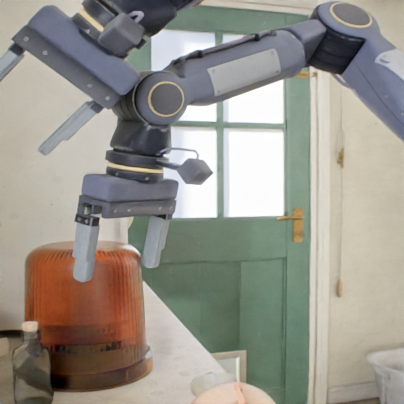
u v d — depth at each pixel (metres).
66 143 0.744
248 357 2.186
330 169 2.236
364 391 2.311
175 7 0.446
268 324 2.204
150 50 2.019
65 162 0.745
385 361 2.281
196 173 0.498
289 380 2.228
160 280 2.073
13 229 0.730
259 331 2.194
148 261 0.630
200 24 2.062
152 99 0.516
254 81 0.594
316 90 2.205
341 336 2.284
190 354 0.677
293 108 2.182
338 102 2.234
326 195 2.220
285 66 0.614
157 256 0.627
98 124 0.755
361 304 2.304
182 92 0.536
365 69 0.655
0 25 0.713
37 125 0.733
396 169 2.324
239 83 0.580
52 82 0.736
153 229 0.625
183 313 2.103
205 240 2.103
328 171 2.218
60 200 0.745
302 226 2.209
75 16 0.440
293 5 2.152
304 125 2.198
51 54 0.442
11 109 0.722
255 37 0.600
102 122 0.757
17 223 0.731
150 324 0.824
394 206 2.329
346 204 2.263
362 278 2.300
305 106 2.196
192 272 2.107
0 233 0.725
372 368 2.335
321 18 0.652
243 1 2.095
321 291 2.234
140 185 0.548
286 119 2.176
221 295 2.143
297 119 2.188
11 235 0.729
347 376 2.302
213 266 2.129
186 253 2.085
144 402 0.524
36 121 0.732
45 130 0.736
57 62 0.446
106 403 0.521
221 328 2.149
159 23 0.445
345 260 2.273
